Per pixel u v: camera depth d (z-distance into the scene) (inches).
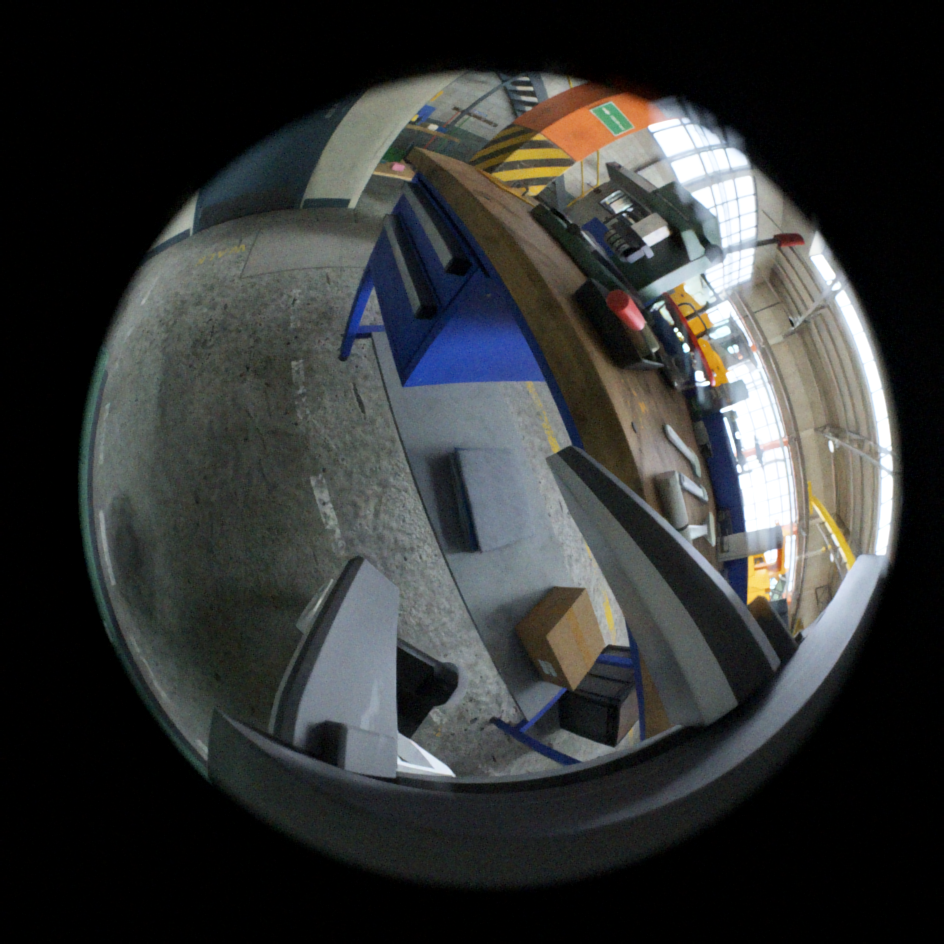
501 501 35.33
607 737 32.38
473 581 33.34
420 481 32.35
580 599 35.45
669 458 10.18
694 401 21.18
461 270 10.83
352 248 39.35
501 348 19.19
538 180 32.00
